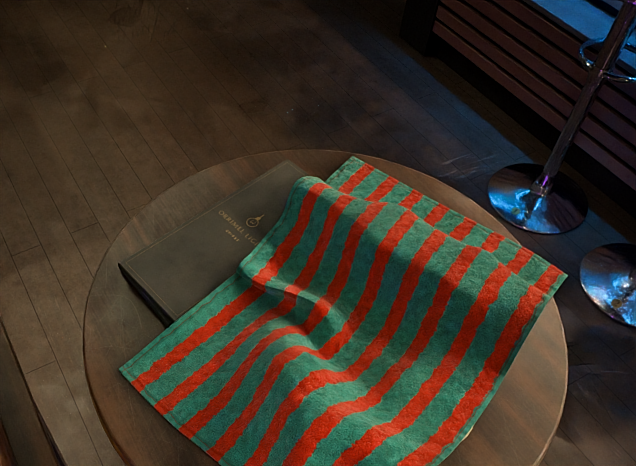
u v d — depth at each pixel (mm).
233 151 2515
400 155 2481
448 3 2603
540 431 631
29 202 2381
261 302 721
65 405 1900
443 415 619
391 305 694
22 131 2611
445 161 2456
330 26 2988
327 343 681
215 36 2963
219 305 707
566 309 2056
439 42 2787
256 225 765
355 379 658
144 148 2536
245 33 2971
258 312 713
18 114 2673
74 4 3144
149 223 800
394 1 3096
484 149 2489
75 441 1834
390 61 2824
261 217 773
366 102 2668
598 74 1901
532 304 632
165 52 2900
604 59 1867
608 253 2153
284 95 2706
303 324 700
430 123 2583
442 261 665
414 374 643
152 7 3114
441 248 675
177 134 2580
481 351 650
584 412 1851
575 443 1798
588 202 2318
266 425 606
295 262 738
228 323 705
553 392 655
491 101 2652
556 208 2262
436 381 639
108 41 2959
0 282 2169
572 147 2387
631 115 2091
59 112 2675
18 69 2852
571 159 2411
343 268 715
